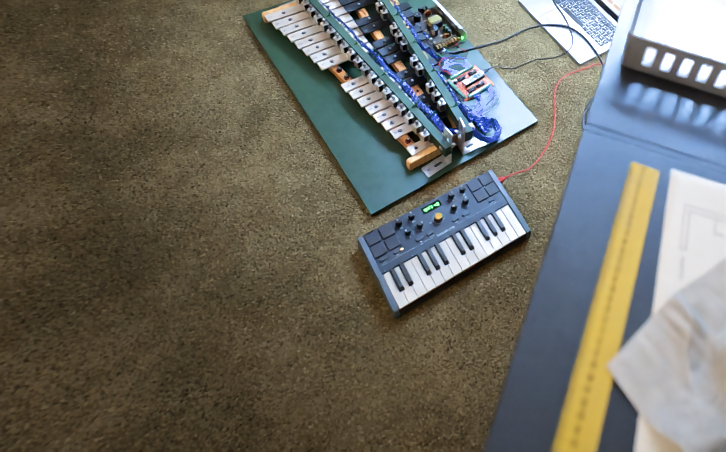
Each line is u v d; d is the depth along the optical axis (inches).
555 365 21.86
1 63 59.59
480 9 74.43
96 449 43.10
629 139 28.80
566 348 22.29
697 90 31.63
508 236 54.44
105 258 49.82
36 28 62.50
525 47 71.65
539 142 63.11
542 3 76.35
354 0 68.27
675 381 22.17
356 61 61.52
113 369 45.52
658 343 22.88
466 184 56.81
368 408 45.78
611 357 22.25
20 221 51.02
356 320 49.40
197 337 47.08
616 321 23.09
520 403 20.92
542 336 22.41
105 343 46.35
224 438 43.72
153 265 49.86
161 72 61.28
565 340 22.46
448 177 58.77
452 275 51.42
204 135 57.49
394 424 45.41
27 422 43.84
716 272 25.09
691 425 20.86
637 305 23.74
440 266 51.74
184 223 52.15
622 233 25.45
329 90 62.26
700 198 27.36
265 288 49.89
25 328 46.68
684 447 20.26
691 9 35.53
